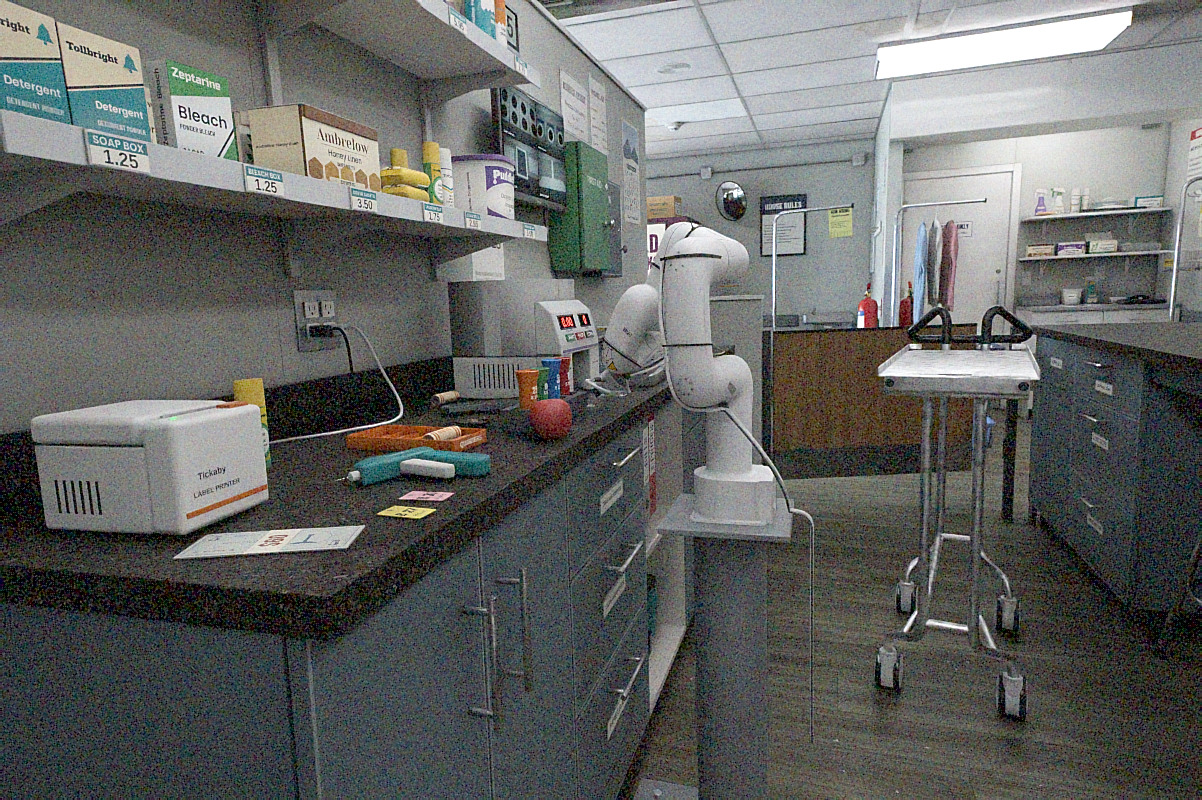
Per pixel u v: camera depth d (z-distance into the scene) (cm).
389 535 72.4
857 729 187.6
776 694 204.2
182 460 72.3
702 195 755.9
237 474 79.3
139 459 72.6
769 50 431.9
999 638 233.2
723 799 131.1
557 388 136.0
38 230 90.6
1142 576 228.4
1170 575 226.1
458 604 84.8
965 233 630.5
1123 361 235.1
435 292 178.4
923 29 408.1
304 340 133.8
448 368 181.3
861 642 232.4
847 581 280.0
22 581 68.1
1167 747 179.4
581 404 141.0
